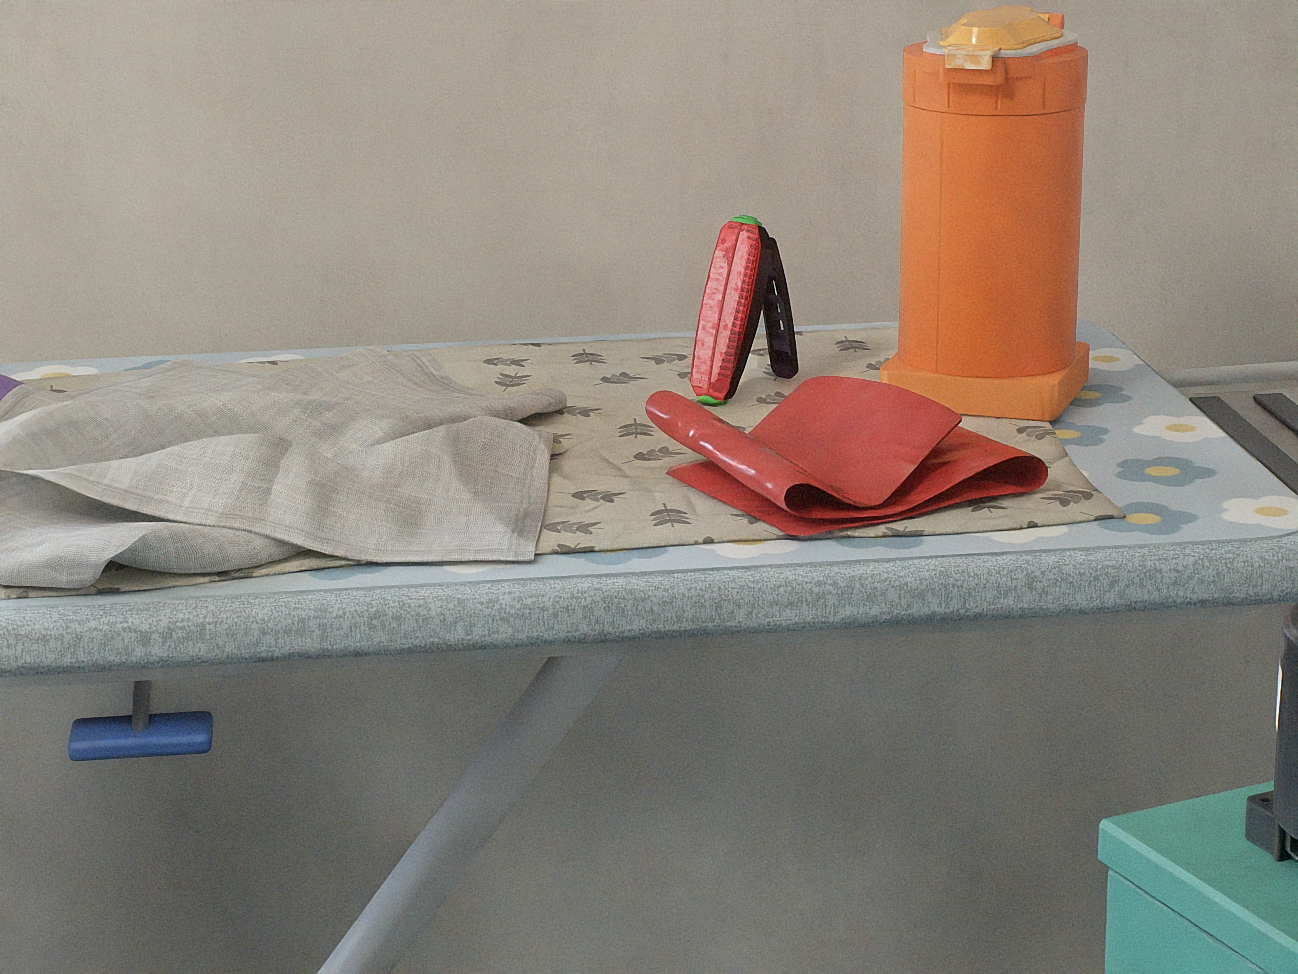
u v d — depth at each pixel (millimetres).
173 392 1224
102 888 1428
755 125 1354
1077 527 1036
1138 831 688
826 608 1000
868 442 1067
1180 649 1460
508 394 1222
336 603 981
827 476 1071
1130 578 1010
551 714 1141
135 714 1001
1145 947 687
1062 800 1477
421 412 1123
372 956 1163
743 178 1360
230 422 1106
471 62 1329
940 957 1496
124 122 1318
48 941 1433
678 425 1074
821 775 1457
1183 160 1384
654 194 1358
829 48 1347
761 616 998
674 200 1360
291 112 1326
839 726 1450
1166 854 675
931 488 1048
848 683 1444
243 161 1330
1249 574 1015
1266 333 1415
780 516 1038
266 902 1441
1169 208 1390
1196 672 1465
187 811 1422
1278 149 1388
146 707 1005
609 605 990
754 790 1455
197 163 1327
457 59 1328
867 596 1000
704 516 1050
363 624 981
